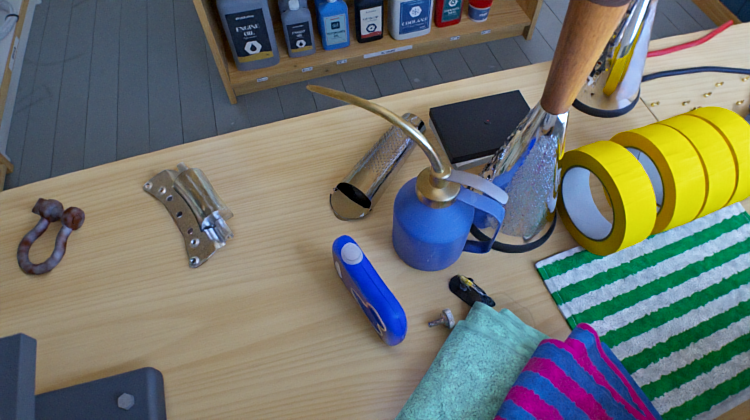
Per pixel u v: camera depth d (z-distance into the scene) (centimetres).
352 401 42.8
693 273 47.7
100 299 48.4
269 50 173.6
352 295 46.8
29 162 172.8
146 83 192.4
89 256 51.1
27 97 191.2
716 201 44.4
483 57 194.7
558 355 38.4
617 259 48.8
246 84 178.5
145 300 48.3
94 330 46.7
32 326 47.0
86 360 45.1
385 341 43.4
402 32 182.8
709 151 43.0
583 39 30.5
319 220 52.8
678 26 204.4
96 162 171.6
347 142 58.4
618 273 48.0
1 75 181.8
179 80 192.5
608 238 44.8
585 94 58.5
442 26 189.3
